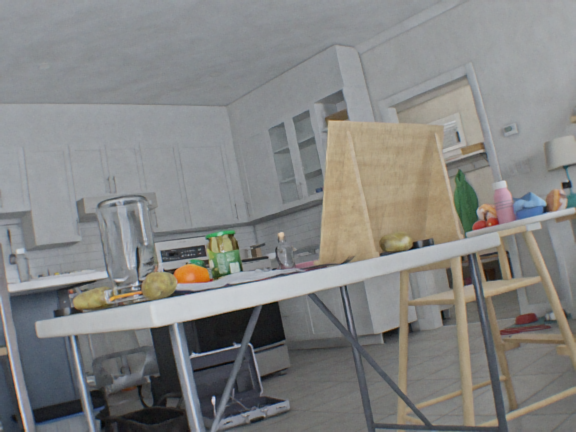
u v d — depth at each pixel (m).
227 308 1.022
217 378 3.497
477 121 7.935
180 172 6.352
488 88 4.830
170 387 4.494
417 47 5.322
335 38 5.490
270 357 4.494
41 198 5.330
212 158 6.665
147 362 3.833
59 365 3.060
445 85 5.222
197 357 3.484
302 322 5.839
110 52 4.757
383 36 5.558
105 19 4.161
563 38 4.290
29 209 5.226
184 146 6.453
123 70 5.205
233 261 1.350
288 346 6.120
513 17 4.588
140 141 6.145
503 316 5.142
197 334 4.144
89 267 5.821
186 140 6.511
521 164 4.660
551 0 4.323
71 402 2.925
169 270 4.661
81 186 5.614
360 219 1.350
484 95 4.865
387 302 5.339
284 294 1.106
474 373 3.220
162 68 5.370
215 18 4.568
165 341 4.481
